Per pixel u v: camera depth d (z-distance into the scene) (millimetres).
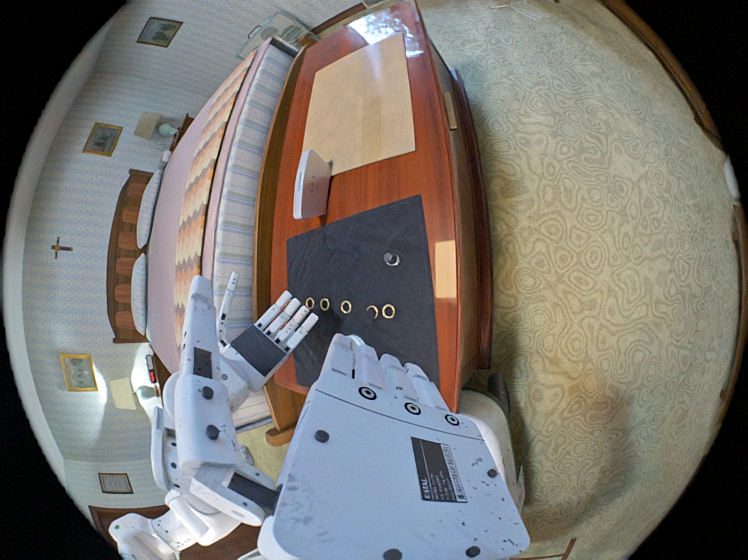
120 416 1241
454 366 367
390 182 441
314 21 1358
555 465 602
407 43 429
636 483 305
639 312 506
